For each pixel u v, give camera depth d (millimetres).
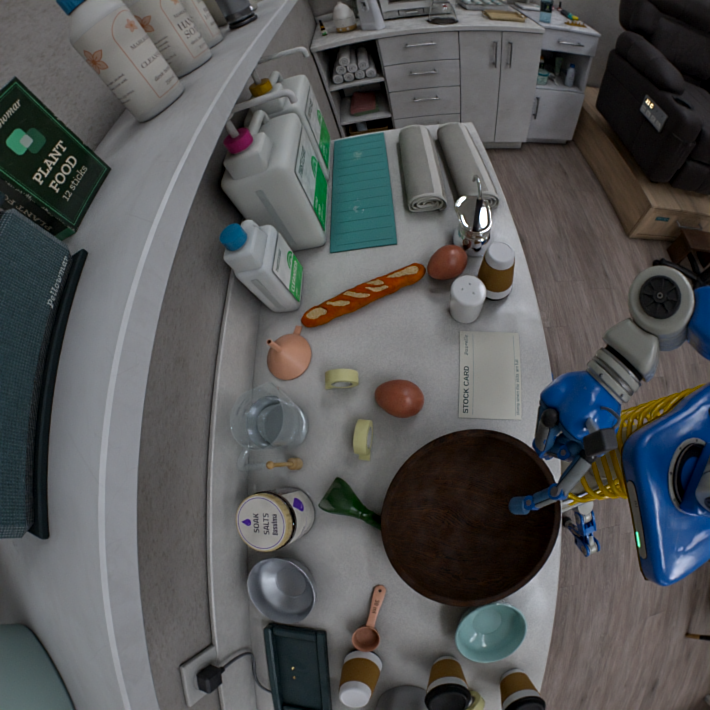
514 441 380
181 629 310
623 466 408
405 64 1156
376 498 472
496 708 297
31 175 123
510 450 390
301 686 383
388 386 467
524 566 336
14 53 97
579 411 239
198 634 337
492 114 1381
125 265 132
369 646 382
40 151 124
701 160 656
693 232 977
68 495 103
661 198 993
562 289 1333
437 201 568
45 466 110
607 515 996
